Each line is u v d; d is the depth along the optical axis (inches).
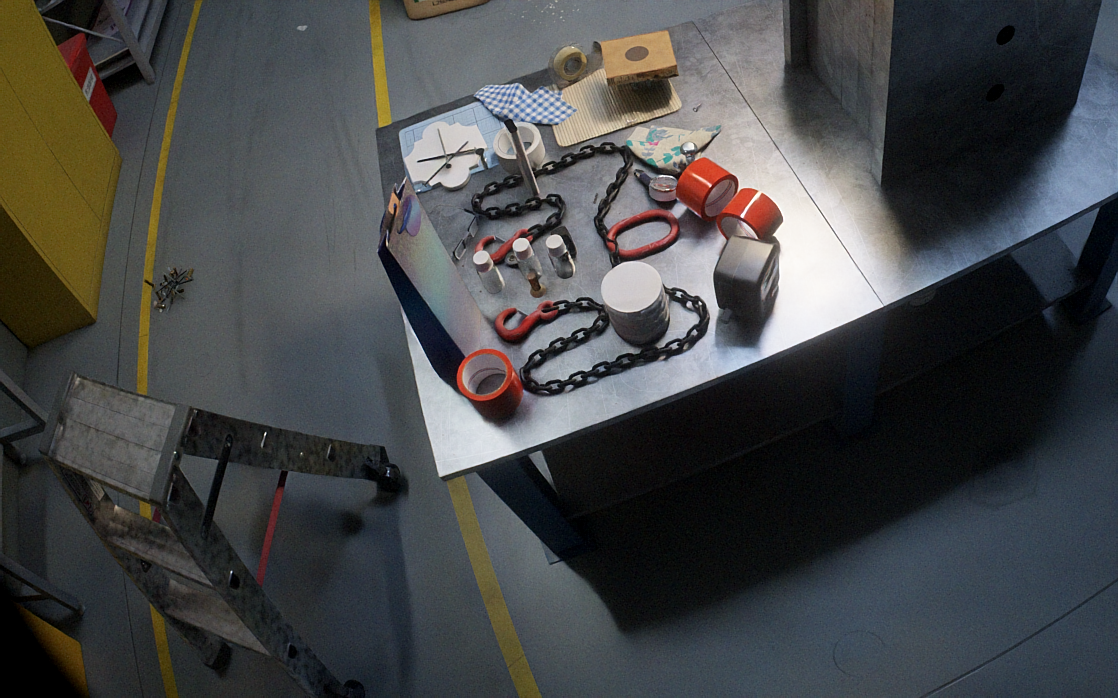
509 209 60.38
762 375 69.90
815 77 70.36
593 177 63.25
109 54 111.88
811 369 70.11
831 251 57.31
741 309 52.39
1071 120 65.37
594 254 57.92
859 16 58.59
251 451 47.90
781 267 56.53
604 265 57.20
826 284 55.35
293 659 45.55
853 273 55.88
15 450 61.01
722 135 65.90
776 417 66.90
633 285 51.16
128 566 42.66
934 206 59.71
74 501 38.98
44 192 74.50
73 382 42.02
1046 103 64.45
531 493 54.48
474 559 63.31
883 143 58.25
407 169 64.55
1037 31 57.73
